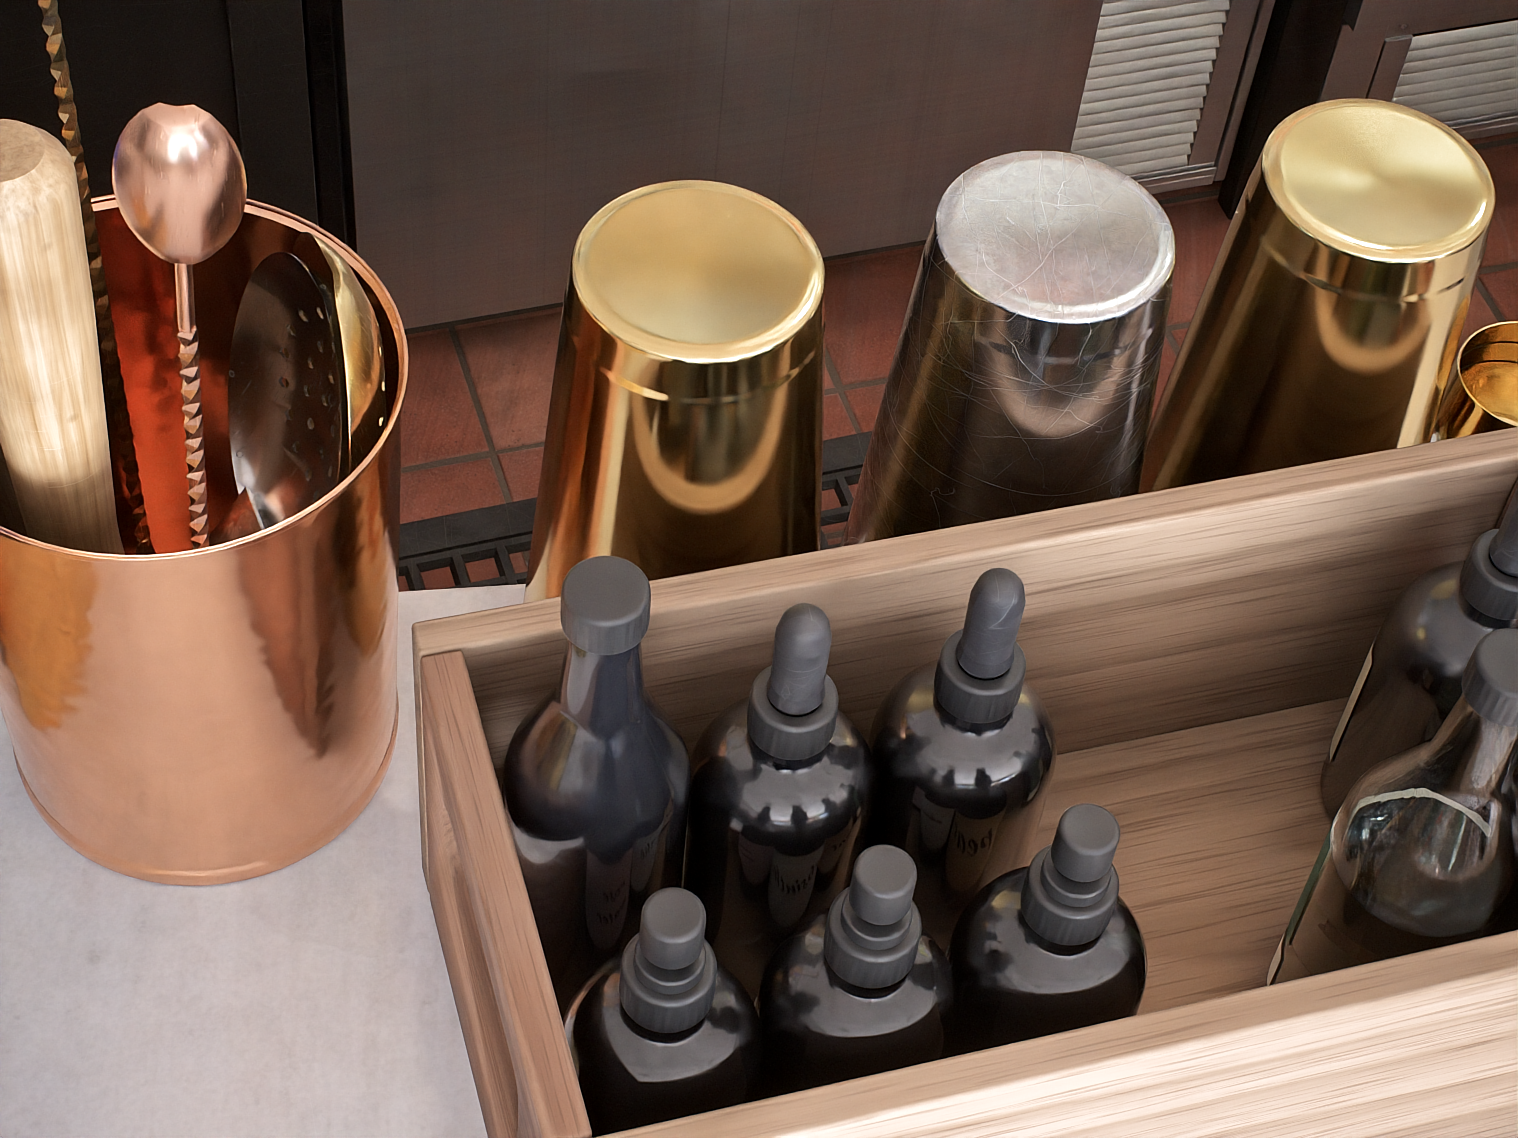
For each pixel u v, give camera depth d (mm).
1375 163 732
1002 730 681
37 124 2015
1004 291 689
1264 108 2412
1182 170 2469
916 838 694
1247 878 771
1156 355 718
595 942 680
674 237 679
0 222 573
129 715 684
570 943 681
